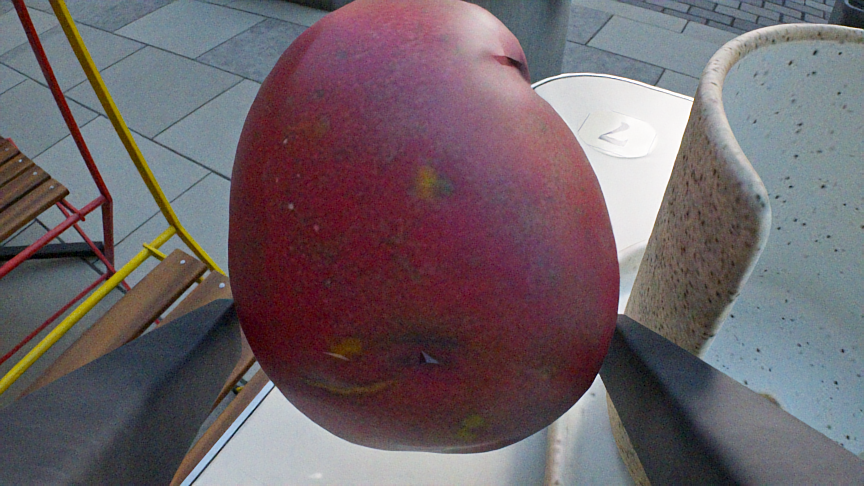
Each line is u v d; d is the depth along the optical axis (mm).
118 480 60
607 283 83
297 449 169
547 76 1438
